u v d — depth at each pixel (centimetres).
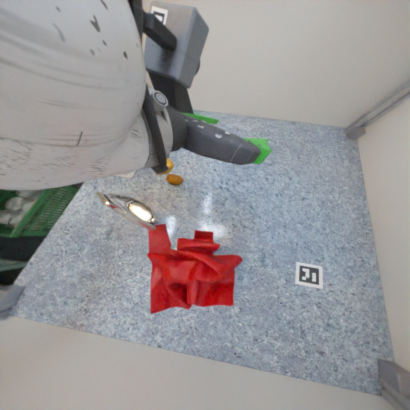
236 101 55.2
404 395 26.7
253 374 29.2
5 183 6.2
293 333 32.9
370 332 33.1
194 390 24.3
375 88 43.8
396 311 32.9
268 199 45.9
